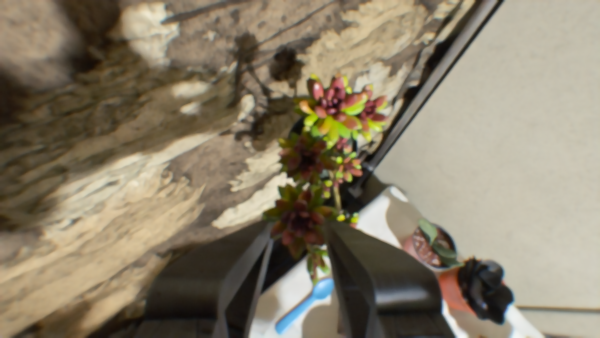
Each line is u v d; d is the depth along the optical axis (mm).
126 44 146
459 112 547
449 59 456
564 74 384
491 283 498
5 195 162
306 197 109
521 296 684
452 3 419
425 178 734
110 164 200
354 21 280
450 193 689
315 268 143
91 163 187
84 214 235
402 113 800
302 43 269
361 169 1114
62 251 240
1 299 233
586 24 341
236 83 233
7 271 218
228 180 394
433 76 495
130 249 313
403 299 66
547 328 671
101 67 145
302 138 118
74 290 299
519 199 544
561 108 408
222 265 75
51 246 230
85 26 136
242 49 219
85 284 305
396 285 67
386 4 285
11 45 128
